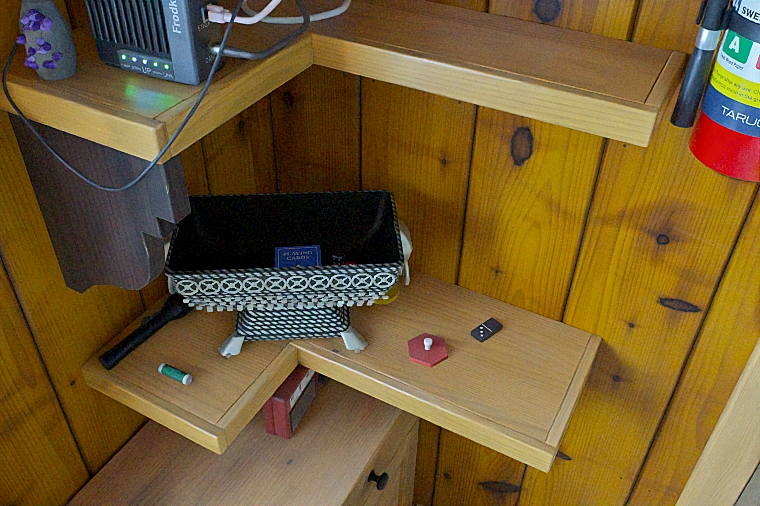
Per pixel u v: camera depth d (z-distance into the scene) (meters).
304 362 1.044
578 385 0.980
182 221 0.983
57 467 1.018
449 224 1.083
